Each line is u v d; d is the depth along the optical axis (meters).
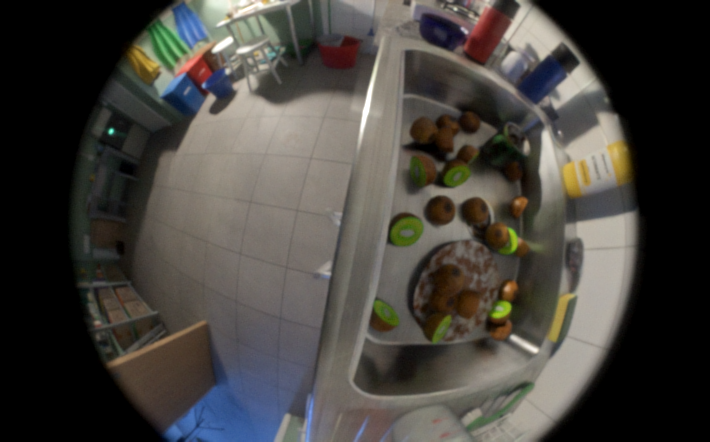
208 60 0.835
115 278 0.661
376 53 0.271
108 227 0.671
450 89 0.275
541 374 0.126
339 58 1.017
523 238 0.288
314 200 1.024
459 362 0.207
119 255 0.927
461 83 0.246
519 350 0.185
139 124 0.823
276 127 1.078
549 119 0.196
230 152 1.060
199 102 1.070
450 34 0.183
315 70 1.148
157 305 0.908
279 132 1.073
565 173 0.172
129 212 1.004
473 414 0.124
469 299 0.236
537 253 0.237
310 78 1.135
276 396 0.866
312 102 1.102
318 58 1.172
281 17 0.792
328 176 1.039
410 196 0.303
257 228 1.004
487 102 0.261
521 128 0.266
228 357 0.896
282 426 0.672
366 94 1.113
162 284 0.938
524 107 0.209
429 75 0.259
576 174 0.138
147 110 0.673
